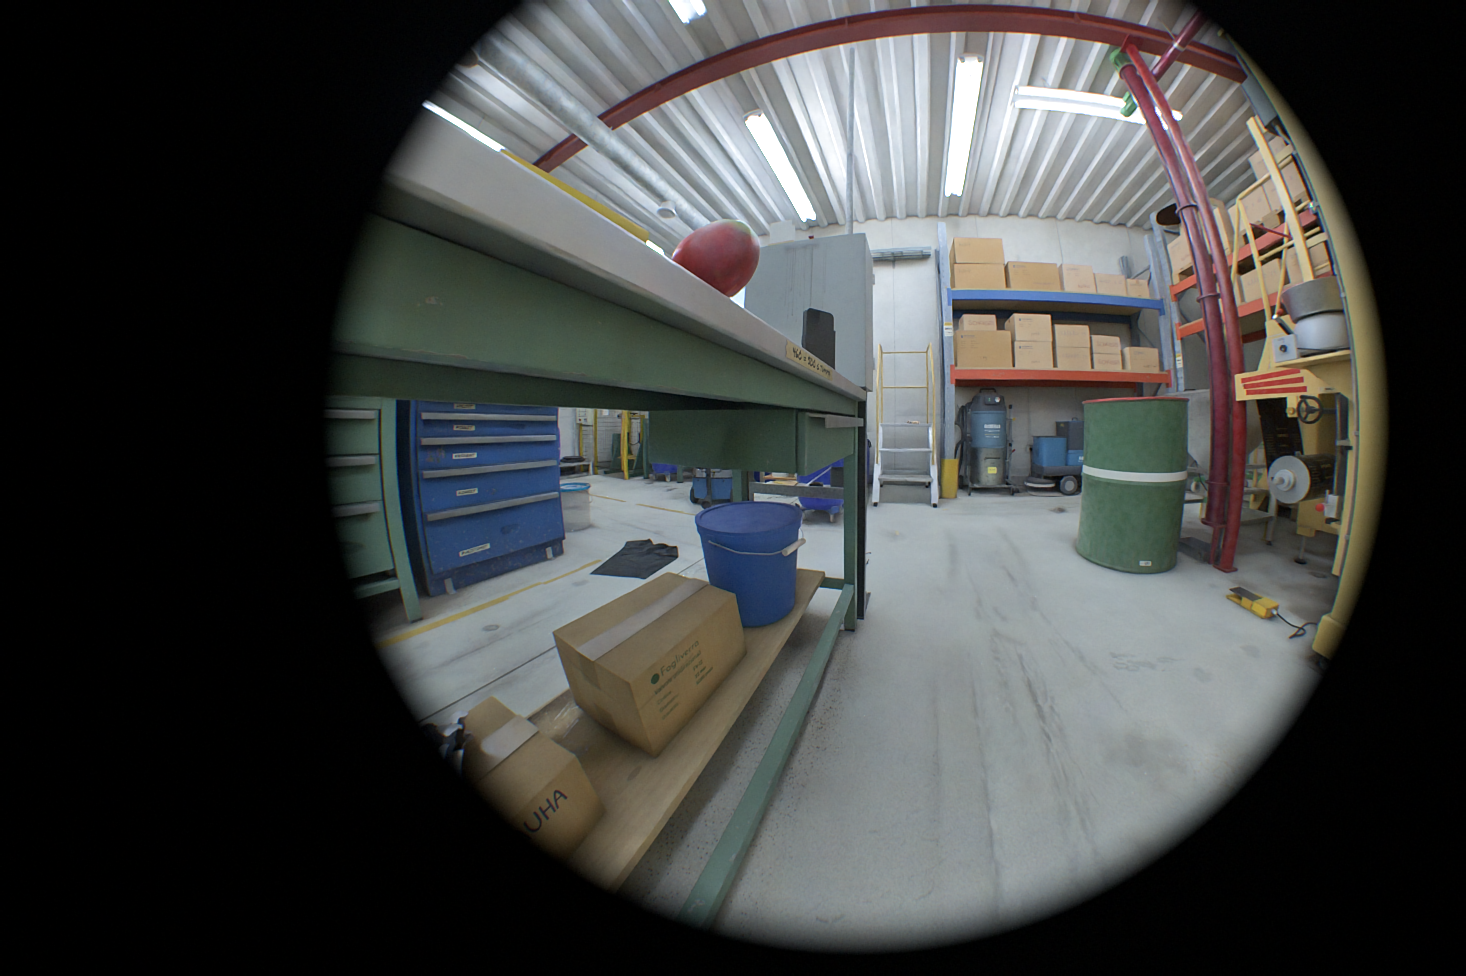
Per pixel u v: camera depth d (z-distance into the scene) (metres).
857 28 1.229
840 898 0.196
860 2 1.151
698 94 1.755
